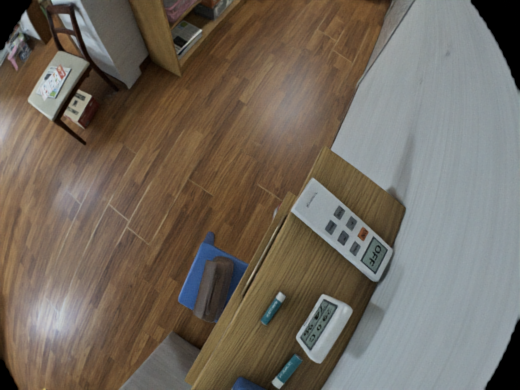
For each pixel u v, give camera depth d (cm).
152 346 138.9
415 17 74.3
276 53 175.6
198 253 105.6
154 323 141.4
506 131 15.4
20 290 134.1
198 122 163.0
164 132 160.6
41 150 153.3
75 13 90.9
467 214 20.7
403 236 33.2
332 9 189.4
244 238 153.1
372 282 33.8
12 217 142.7
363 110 109.7
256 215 155.7
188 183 156.3
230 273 94.5
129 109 162.0
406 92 58.4
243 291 56.0
